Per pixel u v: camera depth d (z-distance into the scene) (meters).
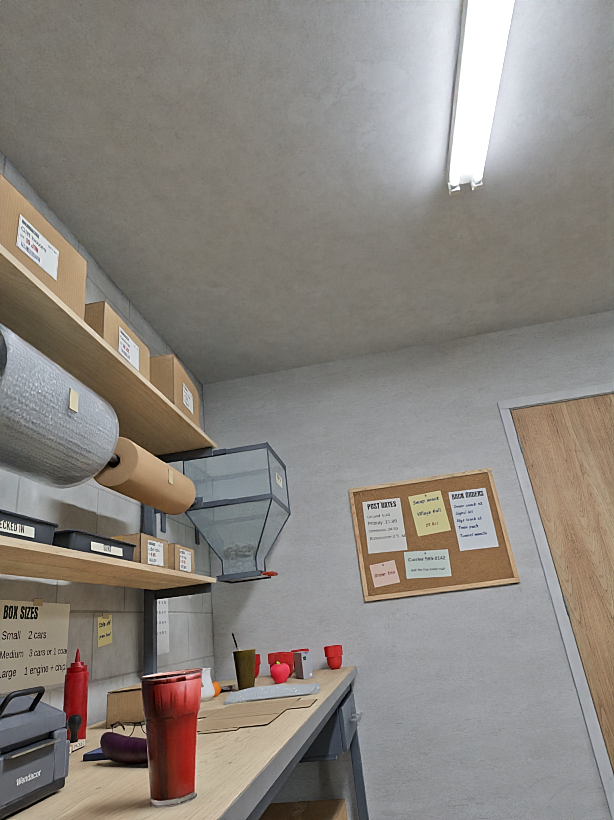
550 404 2.849
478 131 1.699
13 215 1.124
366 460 2.912
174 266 2.209
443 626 2.549
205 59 1.435
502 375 2.952
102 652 1.703
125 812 0.684
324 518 2.837
